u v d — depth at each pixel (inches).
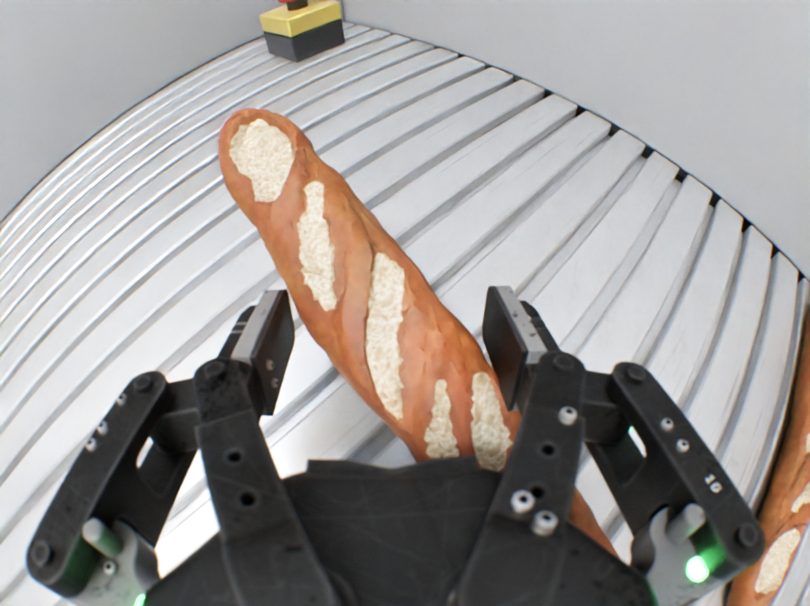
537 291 7.82
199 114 11.92
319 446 5.96
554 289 7.28
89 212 9.68
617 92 9.42
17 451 5.56
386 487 2.26
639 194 8.65
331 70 12.74
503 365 4.12
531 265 7.60
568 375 3.12
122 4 9.60
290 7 12.12
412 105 10.90
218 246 8.32
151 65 12.91
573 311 7.01
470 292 7.34
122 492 2.10
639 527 2.42
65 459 5.72
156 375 3.01
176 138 11.24
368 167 9.38
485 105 10.81
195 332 7.22
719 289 7.05
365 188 8.97
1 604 3.23
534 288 7.86
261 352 3.59
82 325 7.39
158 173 10.36
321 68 12.86
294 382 6.56
